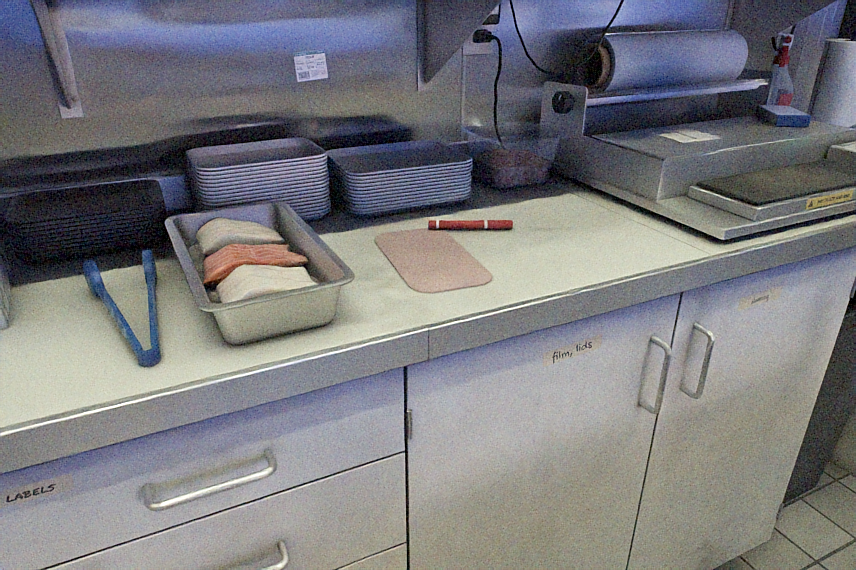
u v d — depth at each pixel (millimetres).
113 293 824
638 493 1121
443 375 800
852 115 1505
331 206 1141
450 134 1332
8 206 922
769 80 1401
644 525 1174
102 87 1016
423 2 1189
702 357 1042
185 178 1107
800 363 1196
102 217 911
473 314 774
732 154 1118
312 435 745
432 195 1110
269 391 678
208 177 954
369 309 786
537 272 886
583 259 928
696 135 1188
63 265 904
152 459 663
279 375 675
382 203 1074
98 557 680
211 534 736
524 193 1213
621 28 1419
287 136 1180
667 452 1110
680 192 1097
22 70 960
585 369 920
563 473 997
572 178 1258
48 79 979
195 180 997
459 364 805
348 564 863
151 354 663
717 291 989
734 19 1537
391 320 761
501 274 880
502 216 1095
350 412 756
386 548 881
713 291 984
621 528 1142
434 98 1283
